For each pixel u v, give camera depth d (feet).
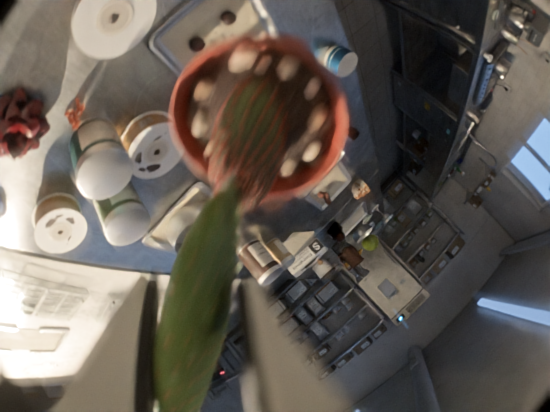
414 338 15.209
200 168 0.390
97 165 1.164
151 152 1.540
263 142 0.272
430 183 17.178
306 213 4.126
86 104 1.190
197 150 0.393
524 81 6.169
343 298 16.531
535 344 5.063
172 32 1.246
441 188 16.851
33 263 1.470
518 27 3.741
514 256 12.785
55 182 1.312
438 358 11.488
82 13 0.771
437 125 8.904
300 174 0.406
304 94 0.327
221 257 0.198
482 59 5.257
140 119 1.474
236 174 0.262
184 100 0.351
